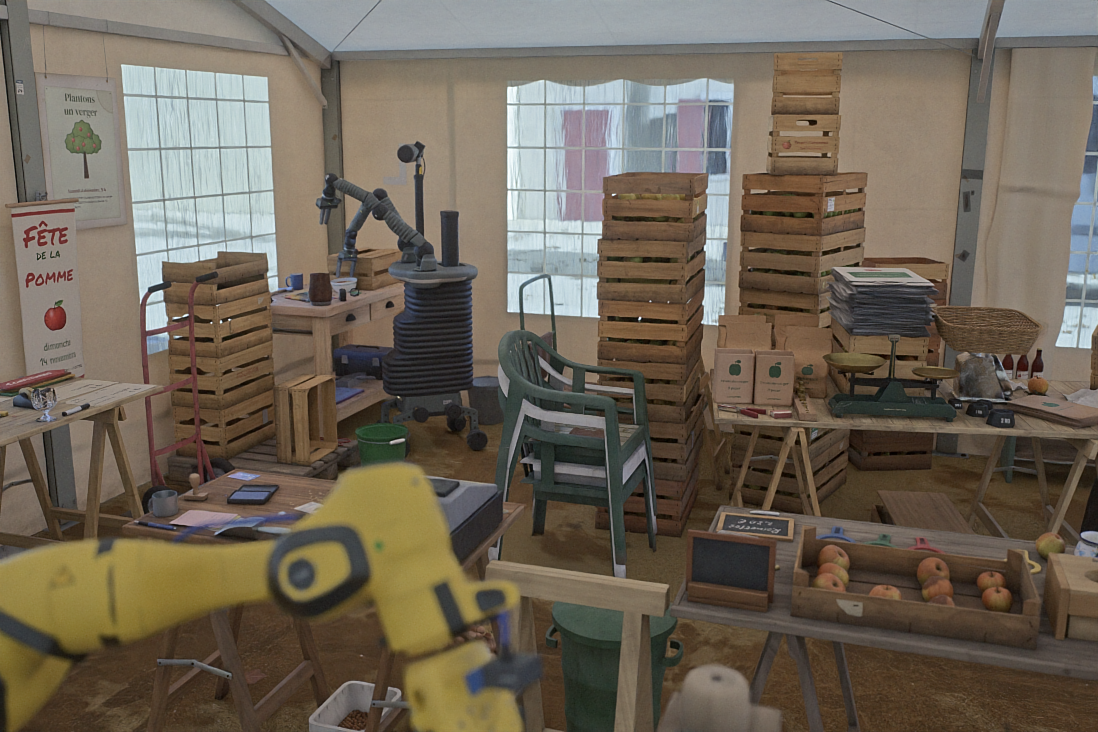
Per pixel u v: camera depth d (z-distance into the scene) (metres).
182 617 1.074
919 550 2.661
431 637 0.958
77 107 4.745
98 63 4.874
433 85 6.541
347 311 5.967
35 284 4.502
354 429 6.399
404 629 0.964
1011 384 4.335
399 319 5.847
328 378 5.391
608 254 4.536
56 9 4.617
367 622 3.887
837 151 4.682
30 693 1.069
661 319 4.776
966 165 5.609
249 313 5.668
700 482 5.465
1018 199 5.592
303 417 5.206
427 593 0.966
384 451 5.347
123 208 5.078
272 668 3.551
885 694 3.408
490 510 2.727
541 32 6.003
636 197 4.618
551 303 6.447
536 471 4.200
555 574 2.554
